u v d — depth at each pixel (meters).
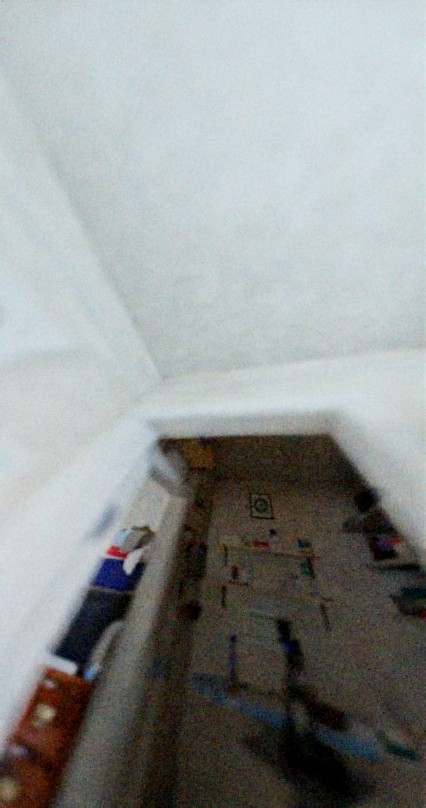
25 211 0.597
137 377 1.095
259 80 0.535
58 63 0.553
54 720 1.004
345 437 0.601
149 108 0.590
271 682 1.214
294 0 0.457
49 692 1.089
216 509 2.382
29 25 0.518
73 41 0.527
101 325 0.866
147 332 1.171
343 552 1.756
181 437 1.414
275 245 0.794
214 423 0.751
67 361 0.687
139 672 0.821
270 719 0.946
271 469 2.396
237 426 0.747
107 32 0.512
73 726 0.986
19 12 0.507
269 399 0.744
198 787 0.978
